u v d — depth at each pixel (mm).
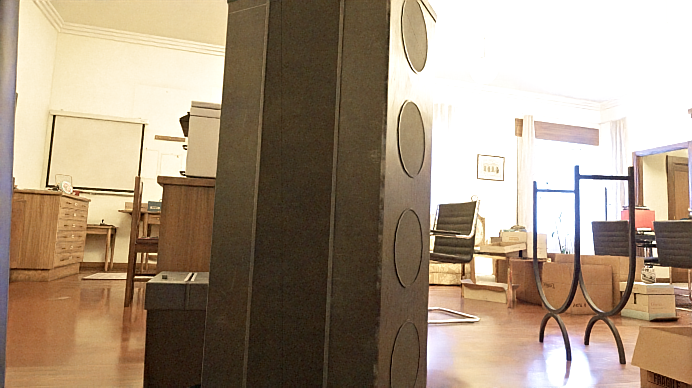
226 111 717
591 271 3704
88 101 6036
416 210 683
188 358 1155
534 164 7780
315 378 590
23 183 5292
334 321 587
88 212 5926
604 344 2540
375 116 590
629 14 5148
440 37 5930
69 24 5958
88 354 1896
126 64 6204
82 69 6048
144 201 6124
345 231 593
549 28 5558
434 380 1744
